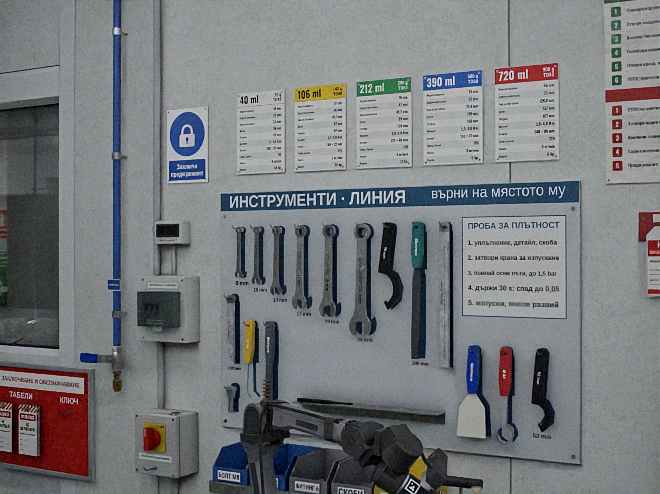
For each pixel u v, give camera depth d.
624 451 2.075
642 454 2.056
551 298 2.145
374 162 2.374
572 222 2.122
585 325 2.119
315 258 2.446
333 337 2.420
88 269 2.845
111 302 2.800
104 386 2.813
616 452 2.084
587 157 2.118
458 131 2.265
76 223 2.870
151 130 2.729
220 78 2.610
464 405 2.217
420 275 2.277
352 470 2.323
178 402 2.677
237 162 2.577
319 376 2.439
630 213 2.072
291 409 2.010
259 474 2.093
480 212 2.228
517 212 2.185
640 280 2.061
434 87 2.296
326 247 2.406
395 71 2.351
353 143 2.408
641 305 2.059
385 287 2.348
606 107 2.094
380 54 2.371
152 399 2.723
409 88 2.328
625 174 2.074
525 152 2.184
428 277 2.292
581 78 2.125
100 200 2.823
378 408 2.316
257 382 2.532
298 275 2.443
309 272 2.455
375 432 1.862
